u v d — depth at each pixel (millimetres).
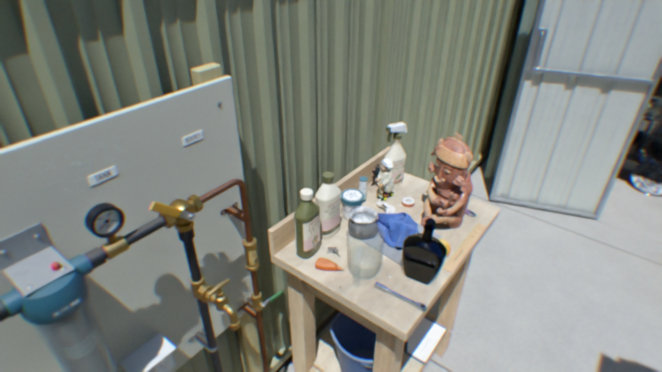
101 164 889
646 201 3209
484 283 2482
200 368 1548
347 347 1797
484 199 3218
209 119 1076
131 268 1041
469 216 1597
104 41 889
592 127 2724
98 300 997
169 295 1175
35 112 833
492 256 2678
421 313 1209
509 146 2942
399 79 2005
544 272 2564
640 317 2284
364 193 1631
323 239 1473
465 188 1460
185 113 1012
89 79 893
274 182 1484
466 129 3039
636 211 3099
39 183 803
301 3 1305
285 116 1436
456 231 1521
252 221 1487
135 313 1100
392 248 1434
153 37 974
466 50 2564
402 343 1348
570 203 3025
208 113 1067
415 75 2069
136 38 921
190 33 1046
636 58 2439
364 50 1682
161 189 1032
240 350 1645
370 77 1743
